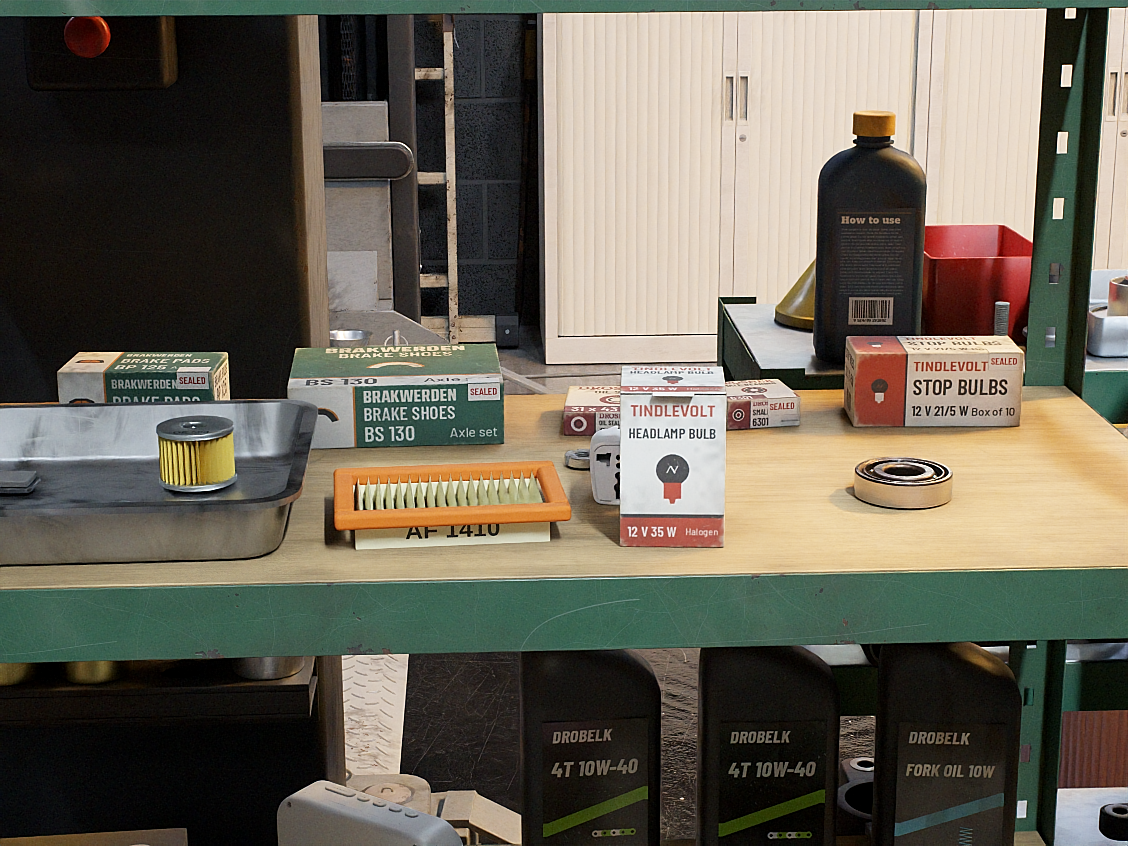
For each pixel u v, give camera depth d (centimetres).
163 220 162.8
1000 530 121.0
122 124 160.6
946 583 114.5
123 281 164.0
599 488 126.0
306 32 167.7
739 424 143.1
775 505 126.0
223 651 113.6
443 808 231.9
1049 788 162.5
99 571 114.7
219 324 165.3
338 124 456.1
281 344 166.0
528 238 571.8
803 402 150.4
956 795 149.2
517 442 140.3
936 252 182.1
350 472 125.0
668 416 116.1
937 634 115.4
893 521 122.8
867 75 516.5
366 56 480.3
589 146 517.7
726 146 519.0
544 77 510.9
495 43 556.8
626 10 105.2
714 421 116.1
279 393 167.1
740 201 523.0
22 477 128.6
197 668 172.8
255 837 177.8
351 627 113.6
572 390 147.1
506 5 104.8
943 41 513.2
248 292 164.7
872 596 114.6
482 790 285.4
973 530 121.0
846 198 158.1
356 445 139.0
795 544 118.7
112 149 161.1
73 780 175.5
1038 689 162.0
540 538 119.4
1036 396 151.8
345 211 461.5
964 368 142.4
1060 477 131.5
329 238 463.0
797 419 143.9
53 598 112.3
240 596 112.8
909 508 124.8
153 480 131.5
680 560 116.0
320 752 176.1
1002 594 114.9
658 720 150.0
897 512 124.5
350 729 301.3
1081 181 151.1
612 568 114.7
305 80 165.8
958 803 149.4
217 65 159.8
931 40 514.4
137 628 113.0
